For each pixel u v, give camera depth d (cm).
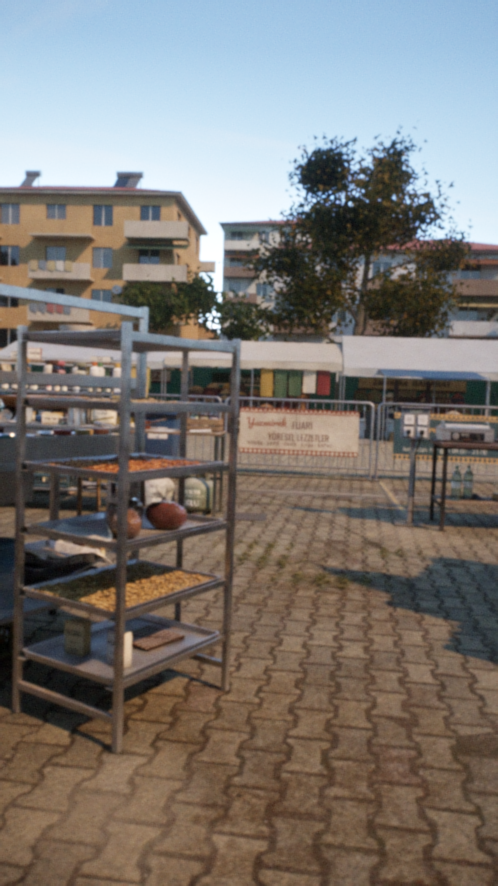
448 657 322.9
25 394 245.5
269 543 546.8
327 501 790.5
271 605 393.0
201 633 280.6
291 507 739.0
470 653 329.1
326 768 223.1
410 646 335.7
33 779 210.2
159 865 174.2
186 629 284.6
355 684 288.9
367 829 192.2
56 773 213.9
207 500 654.7
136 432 295.7
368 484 960.3
